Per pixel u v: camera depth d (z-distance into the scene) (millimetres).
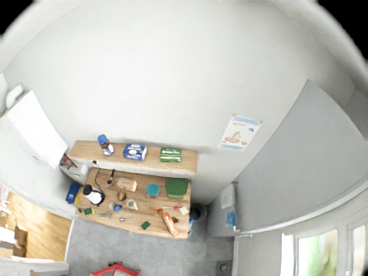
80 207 1100
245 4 155
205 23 278
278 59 319
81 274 1254
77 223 1747
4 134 441
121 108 685
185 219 1138
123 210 1143
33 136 593
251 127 691
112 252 1586
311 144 377
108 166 1318
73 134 904
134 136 890
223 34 306
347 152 174
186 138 859
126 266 1491
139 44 374
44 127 694
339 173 214
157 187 1196
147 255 1628
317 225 503
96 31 283
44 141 725
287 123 546
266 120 625
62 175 1453
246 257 1321
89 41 319
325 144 291
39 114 603
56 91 528
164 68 476
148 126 799
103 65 447
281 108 528
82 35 279
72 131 871
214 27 287
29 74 337
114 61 437
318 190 318
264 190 740
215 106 623
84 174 1368
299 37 171
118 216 1105
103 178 1309
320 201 295
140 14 250
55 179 1309
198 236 1834
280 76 384
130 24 287
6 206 1396
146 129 823
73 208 1701
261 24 212
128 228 1054
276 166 647
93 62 423
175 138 871
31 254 1093
